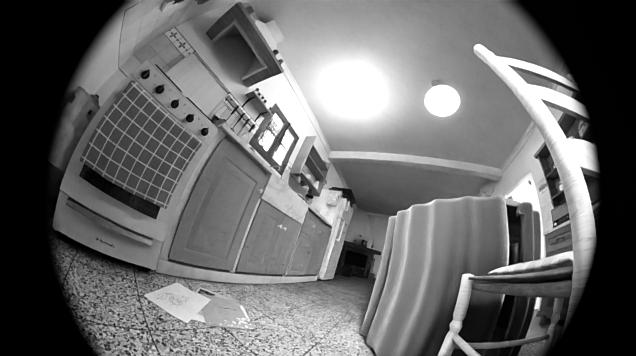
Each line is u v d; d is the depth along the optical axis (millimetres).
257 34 803
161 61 525
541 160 693
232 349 320
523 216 265
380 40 1133
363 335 634
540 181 796
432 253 476
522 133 1035
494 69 129
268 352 382
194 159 606
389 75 1519
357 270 5437
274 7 921
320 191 2886
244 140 1532
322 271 2388
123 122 233
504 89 809
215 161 773
